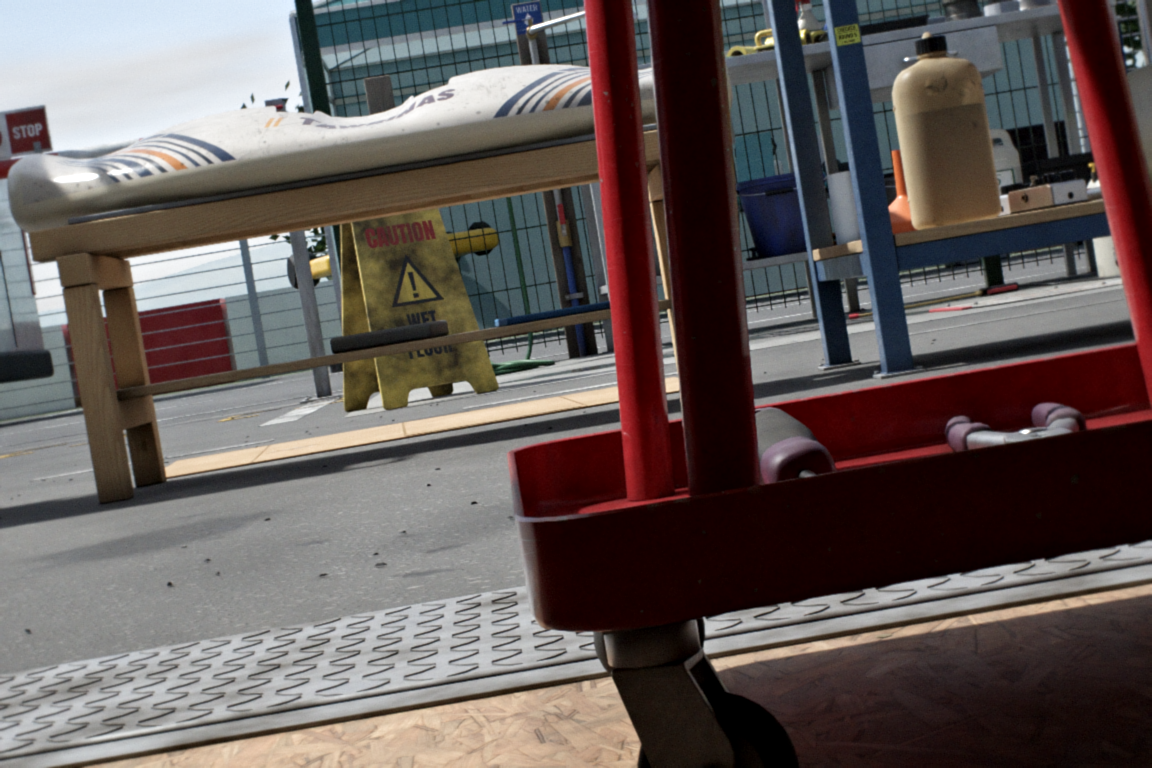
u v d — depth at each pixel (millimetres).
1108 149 907
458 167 3020
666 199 594
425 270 5032
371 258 4996
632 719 614
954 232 2915
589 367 5642
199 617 1432
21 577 1987
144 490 3170
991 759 682
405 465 2732
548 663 984
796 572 578
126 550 2101
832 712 794
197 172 2984
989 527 580
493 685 957
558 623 588
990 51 6408
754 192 6544
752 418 596
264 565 1718
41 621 1571
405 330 3097
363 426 4222
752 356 4542
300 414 5711
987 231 2919
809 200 3404
